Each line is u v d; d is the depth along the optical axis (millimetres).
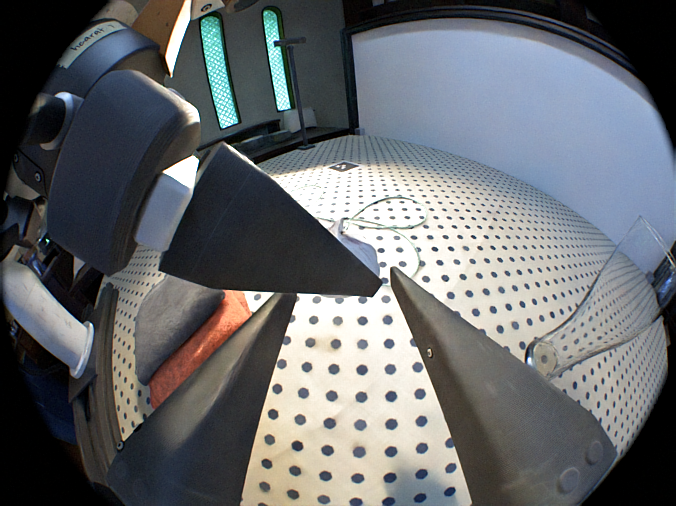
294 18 838
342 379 161
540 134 320
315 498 73
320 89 1509
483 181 441
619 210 160
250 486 75
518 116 348
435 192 396
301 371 169
